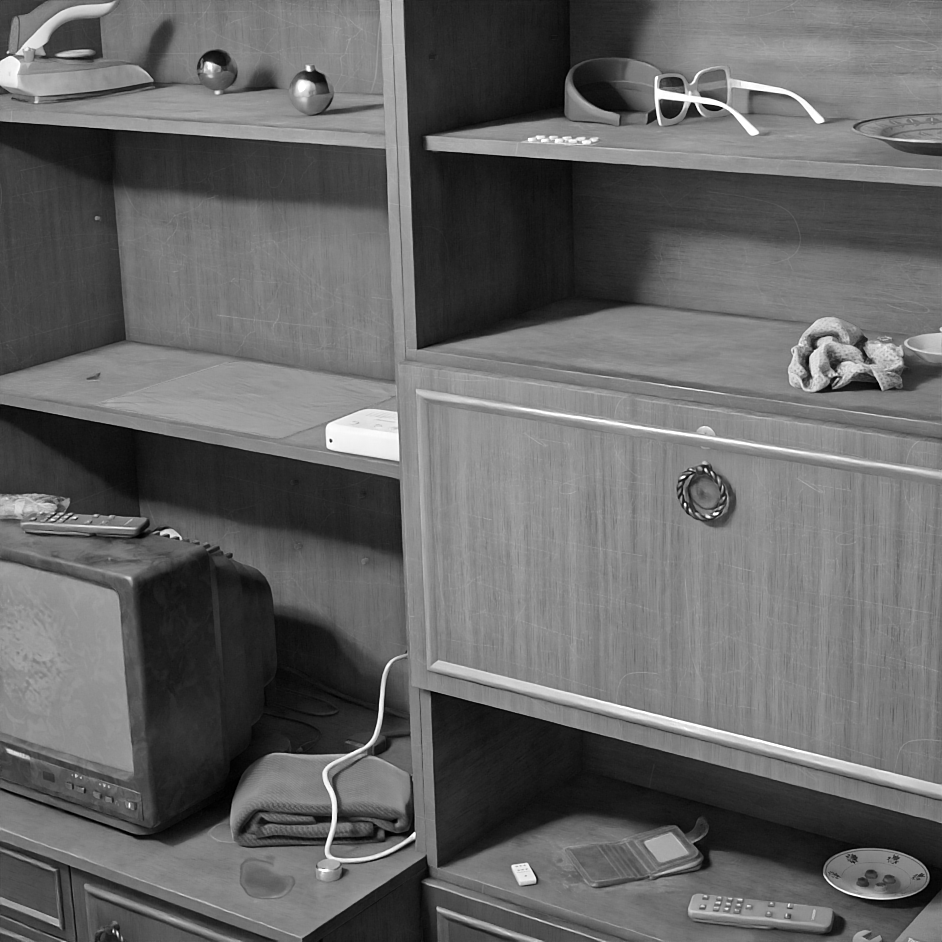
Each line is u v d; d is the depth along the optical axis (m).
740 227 2.690
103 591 2.776
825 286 2.639
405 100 2.499
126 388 3.113
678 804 2.963
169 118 2.777
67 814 2.960
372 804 2.839
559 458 2.474
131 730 2.798
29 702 2.925
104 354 3.332
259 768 2.946
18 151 3.182
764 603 2.354
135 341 3.416
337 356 3.164
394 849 2.812
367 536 3.223
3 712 2.970
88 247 3.333
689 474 2.353
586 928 2.661
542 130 2.540
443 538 2.616
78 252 3.316
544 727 2.977
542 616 2.552
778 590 2.338
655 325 2.678
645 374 2.431
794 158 2.251
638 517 2.428
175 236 3.304
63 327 3.313
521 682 2.598
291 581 3.348
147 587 2.740
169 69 3.219
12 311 3.219
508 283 2.735
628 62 2.658
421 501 2.614
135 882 2.772
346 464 2.729
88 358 3.309
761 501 2.321
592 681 2.532
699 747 2.460
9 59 2.988
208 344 3.322
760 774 2.418
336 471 3.227
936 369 2.411
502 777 2.903
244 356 3.282
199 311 3.315
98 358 3.307
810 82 2.579
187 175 3.254
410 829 2.881
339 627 3.310
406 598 2.707
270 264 3.198
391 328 3.086
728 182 2.684
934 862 2.762
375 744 3.116
